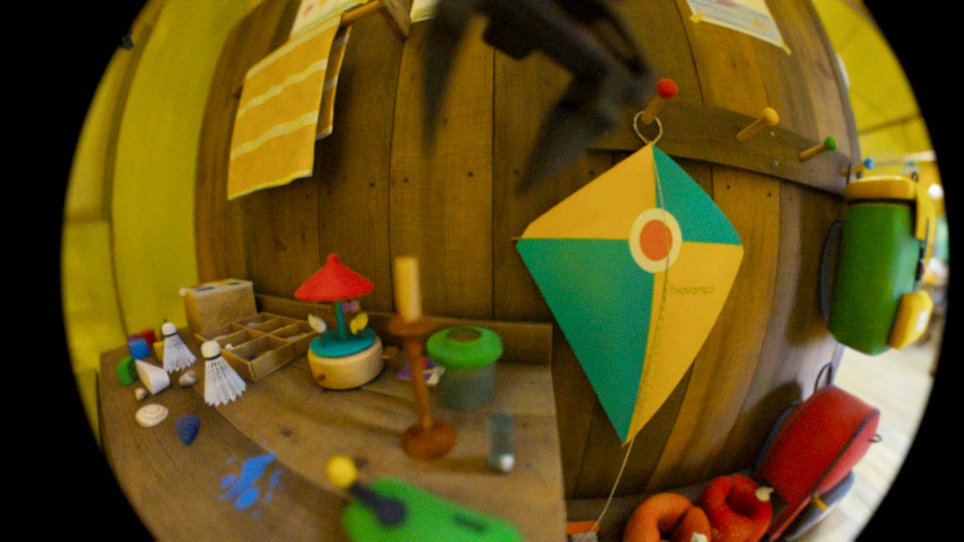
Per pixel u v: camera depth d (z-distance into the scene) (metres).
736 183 0.297
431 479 0.152
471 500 0.135
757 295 0.312
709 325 0.300
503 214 0.359
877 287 0.128
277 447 0.140
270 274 0.450
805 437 0.189
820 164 0.232
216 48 0.401
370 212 0.389
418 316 0.182
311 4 0.344
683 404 0.357
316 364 0.243
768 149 0.257
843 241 0.208
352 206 0.393
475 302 0.384
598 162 0.330
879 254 0.125
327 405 0.221
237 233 0.460
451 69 0.080
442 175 0.364
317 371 0.245
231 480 0.084
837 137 0.220
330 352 0.251
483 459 0.178
